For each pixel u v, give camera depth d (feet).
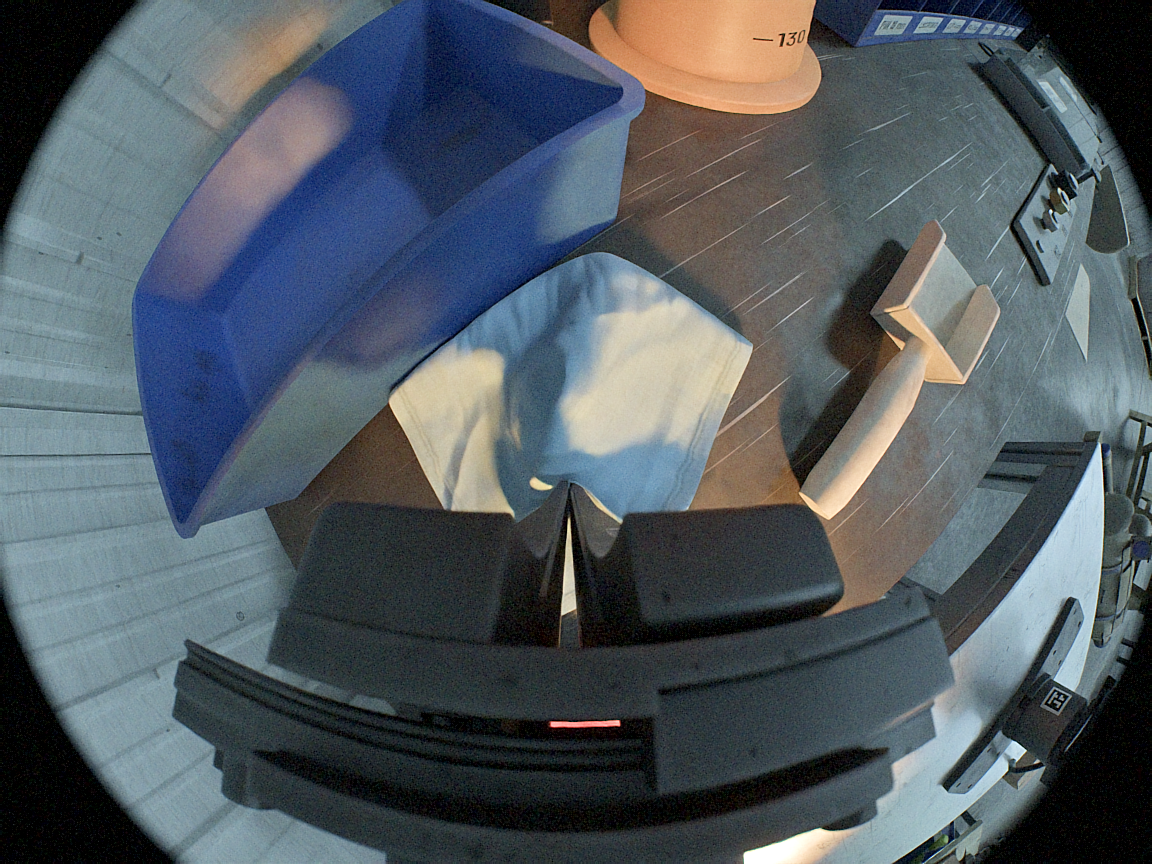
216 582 1.411
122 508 0.988
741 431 0.549
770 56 0.456
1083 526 0.339
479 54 0.454
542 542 0.242
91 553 0.679
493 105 0.593
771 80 0.521
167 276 0.439
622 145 0.374
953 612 0.483
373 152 0.620
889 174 0.534
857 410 0.480
